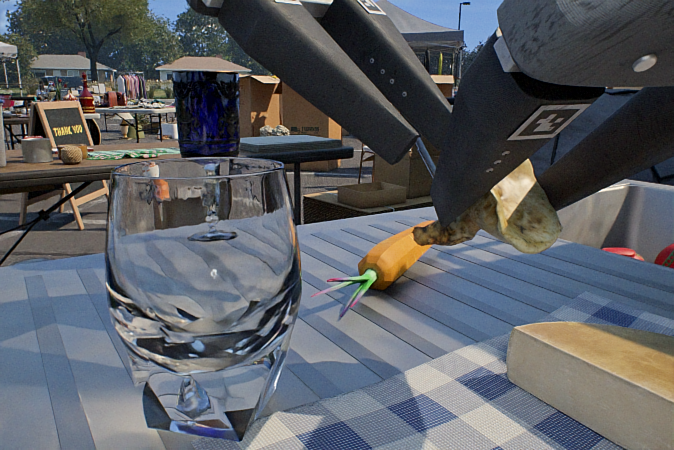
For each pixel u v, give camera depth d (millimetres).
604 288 399
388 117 239
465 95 171
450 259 466
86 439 223
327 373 277
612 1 123
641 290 397
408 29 11694
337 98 243
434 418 238
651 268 447
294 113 6720
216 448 217
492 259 467
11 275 418
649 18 124
